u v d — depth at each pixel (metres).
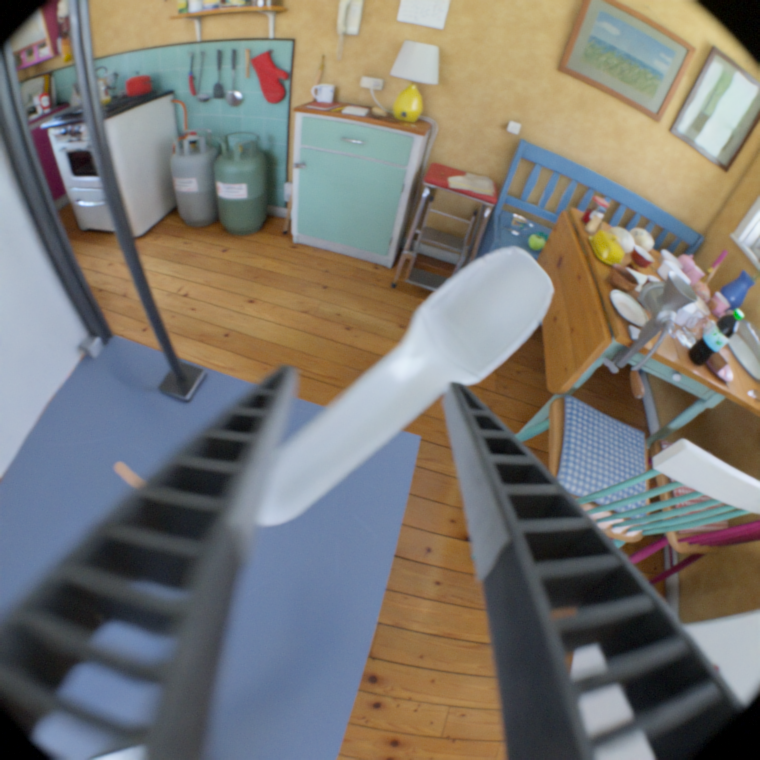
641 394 0.668
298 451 0.102
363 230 1.746
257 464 0.075
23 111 0.204
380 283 1.835
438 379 0.129
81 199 1.562
